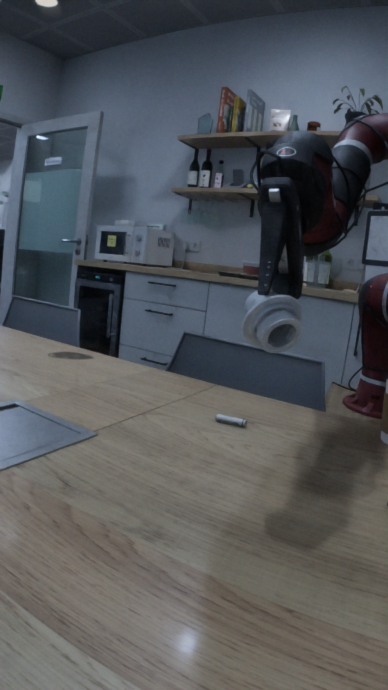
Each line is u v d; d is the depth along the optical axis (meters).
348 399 1.198
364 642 0.226
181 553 0.310
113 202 3.436
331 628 0.239
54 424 0.524
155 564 0.294
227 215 2.938
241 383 0.924
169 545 0.319
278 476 0.458
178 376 0.833
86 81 3.494
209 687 0.190
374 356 1.107
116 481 0.410
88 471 0.422
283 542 0.336
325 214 0.601
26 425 0.507
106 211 3.481
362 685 0.191
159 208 3.215
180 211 3.124
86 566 0.280
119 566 0.286
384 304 0.995
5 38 3.028
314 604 0.262
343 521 0.373
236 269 2.924
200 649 0.218
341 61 2.410
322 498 0.416
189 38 2.938
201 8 2.618
